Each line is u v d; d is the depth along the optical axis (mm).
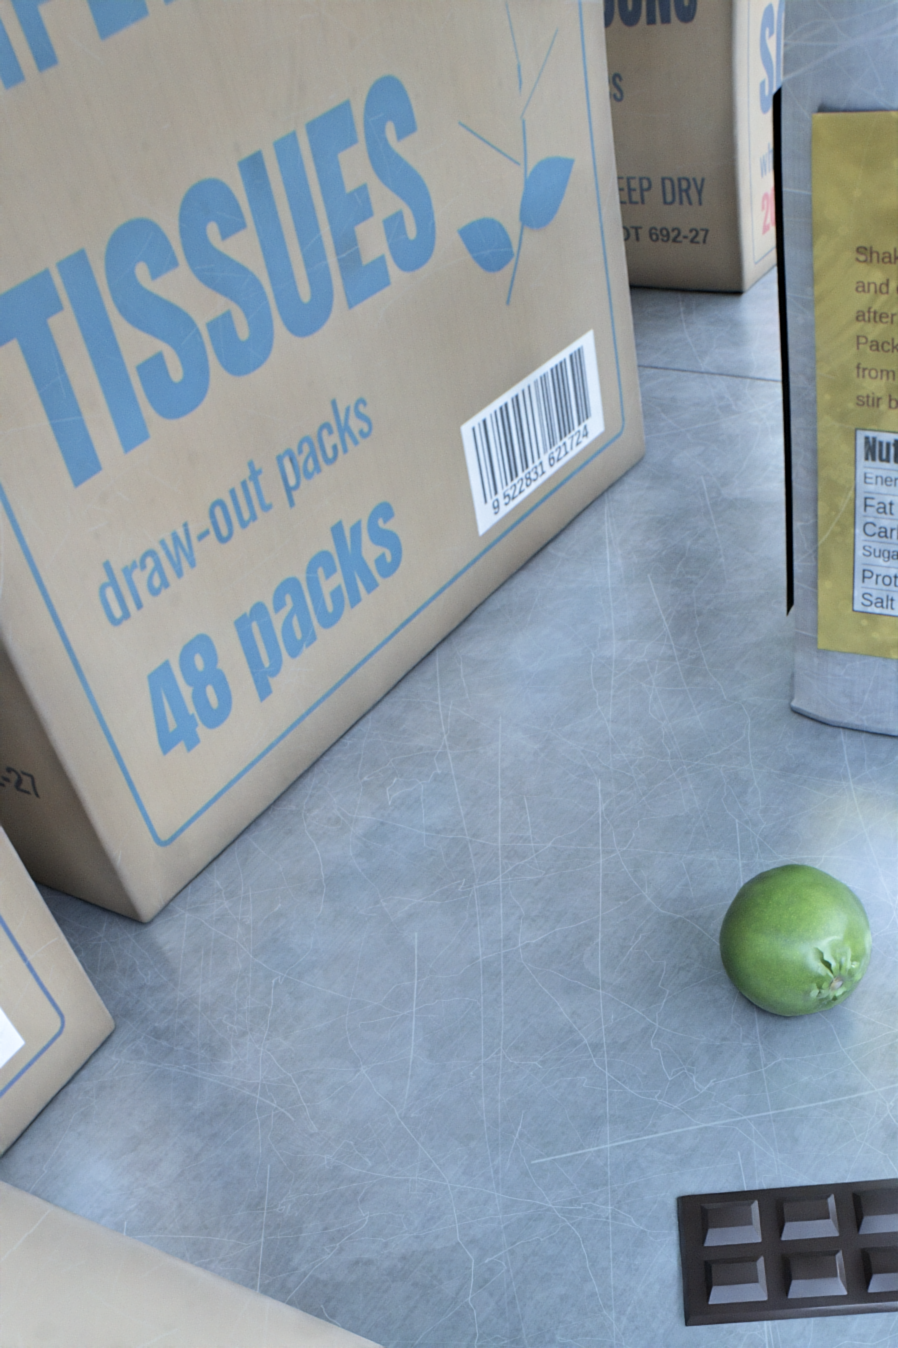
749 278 1061
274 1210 580
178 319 552
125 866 666
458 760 740
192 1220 583
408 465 716
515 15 640
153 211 518
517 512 815
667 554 833
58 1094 636
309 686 724
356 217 606
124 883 673
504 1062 611
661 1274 536
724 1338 516
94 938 696
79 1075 641
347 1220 572
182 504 602
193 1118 616
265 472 635
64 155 481
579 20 679
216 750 686
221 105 525
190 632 640
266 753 717
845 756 700
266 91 539
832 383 566
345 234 605
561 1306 534
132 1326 307
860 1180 549
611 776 715
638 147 999
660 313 1060
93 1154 612
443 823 712
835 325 543
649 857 676
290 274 590
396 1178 581
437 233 654
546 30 661
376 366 663
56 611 572
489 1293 542
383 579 738
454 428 734
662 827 687
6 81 460
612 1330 524
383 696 784
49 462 535
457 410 729
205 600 639
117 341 533
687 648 772
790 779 695
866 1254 522
